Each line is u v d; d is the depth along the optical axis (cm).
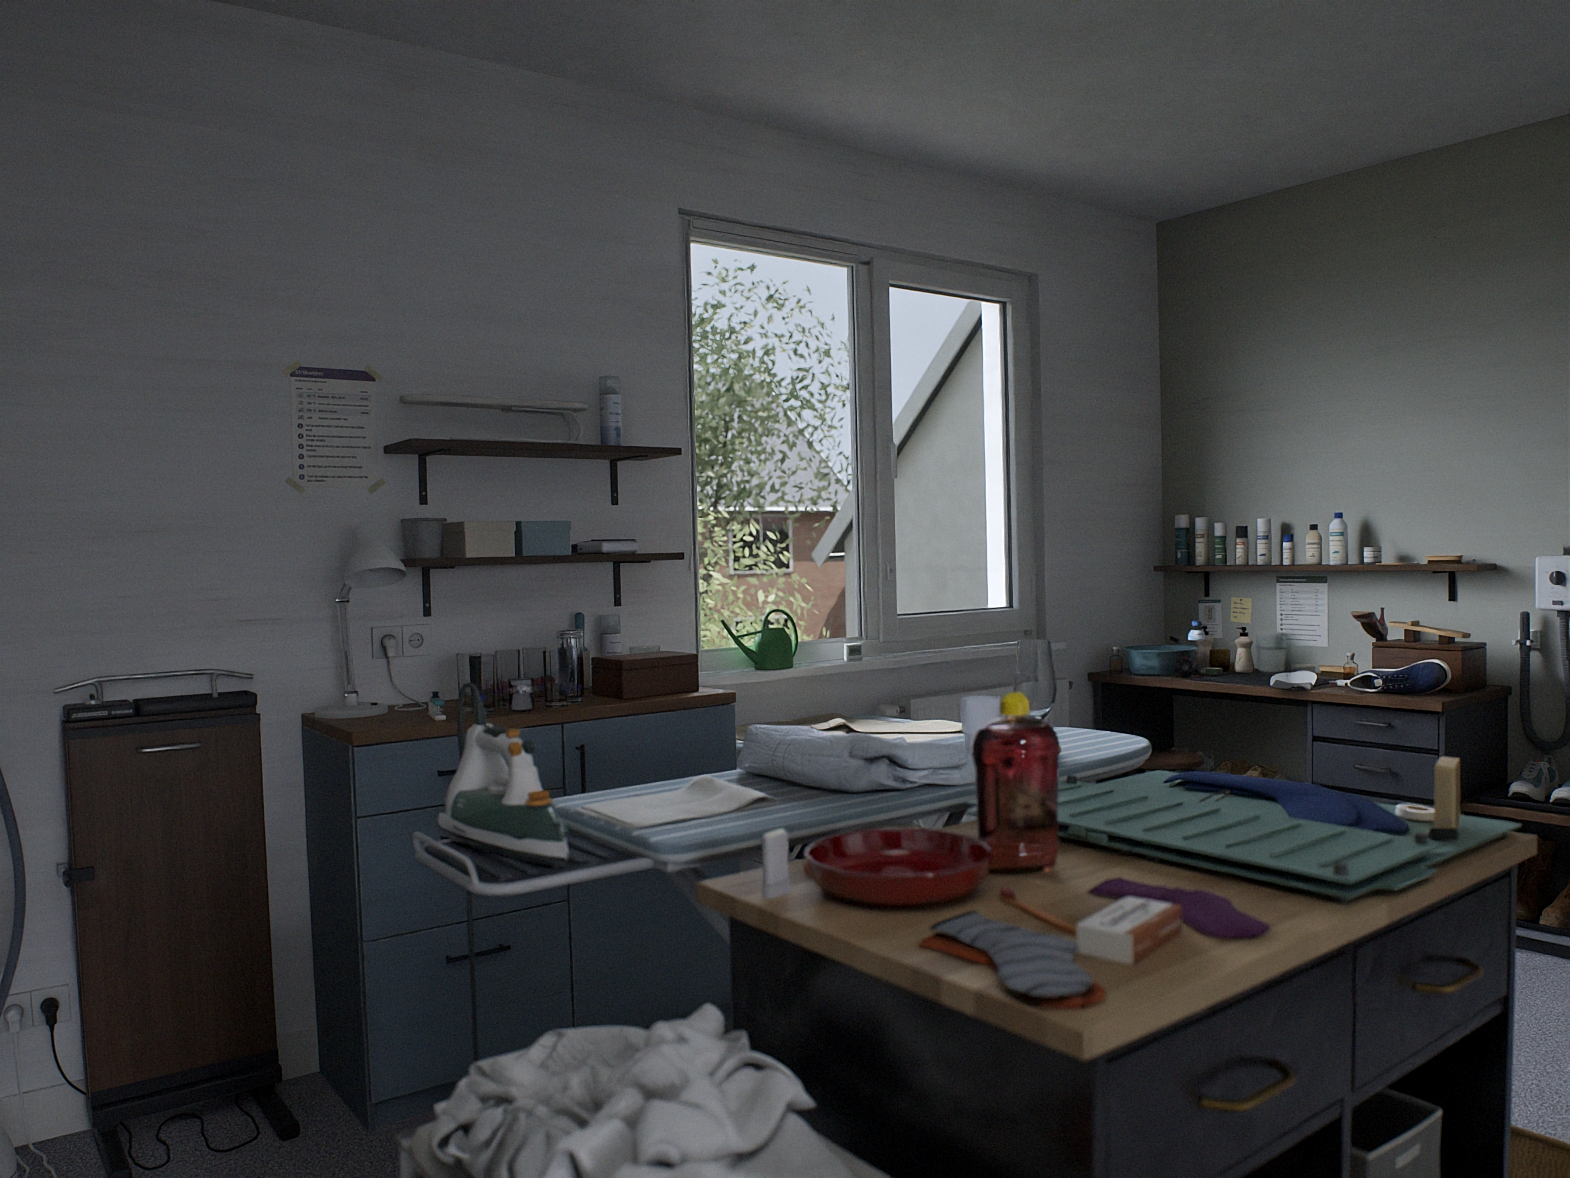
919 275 412.6
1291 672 438.4
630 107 339.8
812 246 384.5
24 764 250.7
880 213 398.0
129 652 263.3
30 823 251.4
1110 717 466.4
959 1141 112.0
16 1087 249.3
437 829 263.2
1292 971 117.8
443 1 277.7
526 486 321.9
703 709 305.8
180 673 267.1
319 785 274.2
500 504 317.4
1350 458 427.6
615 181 337.2
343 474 291.9
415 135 301.7
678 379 350.7
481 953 266.0
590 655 334.1
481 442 291.6
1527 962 337.8
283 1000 284.0
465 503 311.4
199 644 272.3
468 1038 267.8
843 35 304.0
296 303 284.6
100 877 247.6
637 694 301.5
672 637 350.4
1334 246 428.7
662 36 301.7
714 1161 107.1
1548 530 374.5
